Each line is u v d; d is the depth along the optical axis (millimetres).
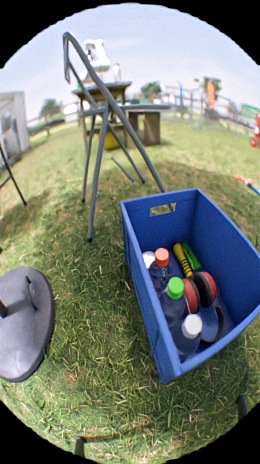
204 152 1692
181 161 1377
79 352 359
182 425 194
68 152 2087
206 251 497
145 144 1929
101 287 490
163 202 485
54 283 527
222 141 2674
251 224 693
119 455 137
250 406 134
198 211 511
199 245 538
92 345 376
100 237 695
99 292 501
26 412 172
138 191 983
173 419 217
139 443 174
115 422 224
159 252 316
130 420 228
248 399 168
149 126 1825
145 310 352
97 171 534
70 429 187
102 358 338
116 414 241
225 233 386
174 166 1309
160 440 174
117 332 404
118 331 406
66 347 358
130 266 481
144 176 1156
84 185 881
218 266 436
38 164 1982
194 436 157
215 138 2857
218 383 258
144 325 415
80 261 601
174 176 1141
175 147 1823
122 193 977
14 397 189
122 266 575
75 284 525
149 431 192
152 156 1549
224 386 244
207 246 487
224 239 393
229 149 2061
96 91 1430
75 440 152
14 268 547
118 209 816
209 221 456
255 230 656
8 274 518
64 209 899
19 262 603
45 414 201
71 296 490
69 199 986
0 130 2596
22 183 1457
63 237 712
